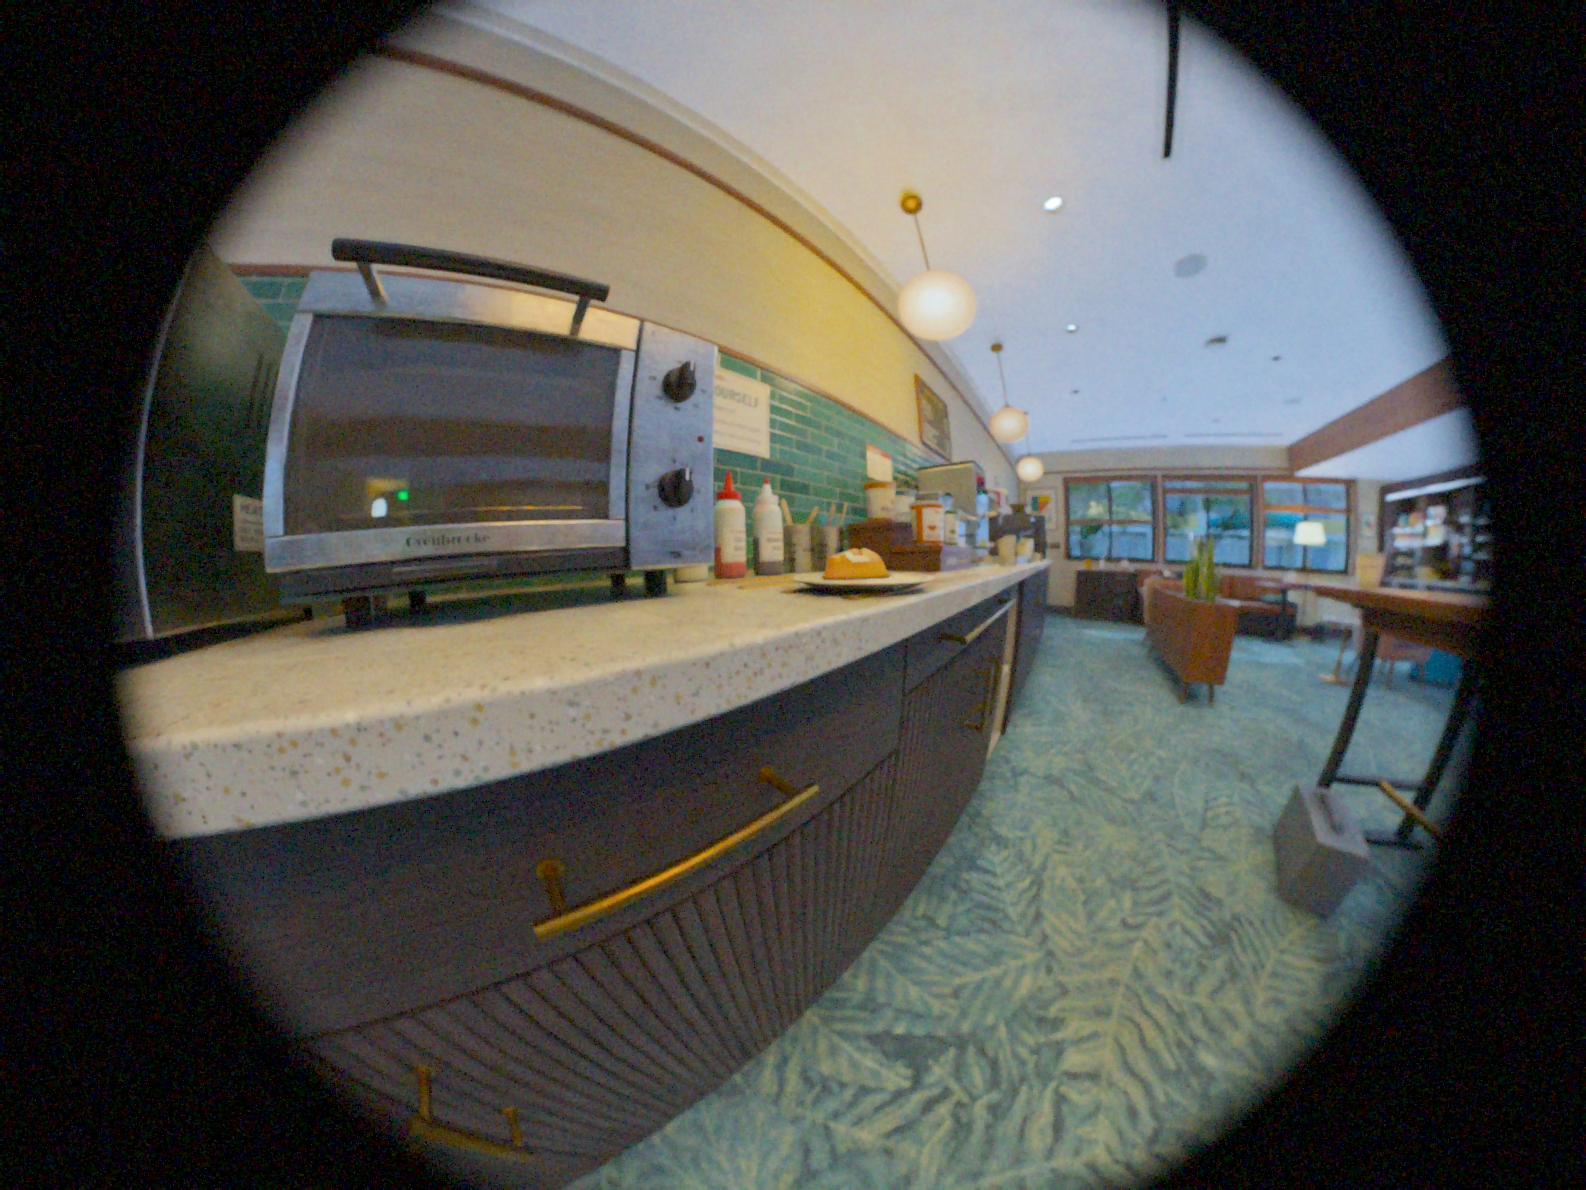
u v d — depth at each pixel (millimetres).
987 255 1132
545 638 143
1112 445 3423
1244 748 688
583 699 100
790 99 443
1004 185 680
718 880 199
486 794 97
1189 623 1256
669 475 277
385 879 51
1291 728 599
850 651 212
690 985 170
